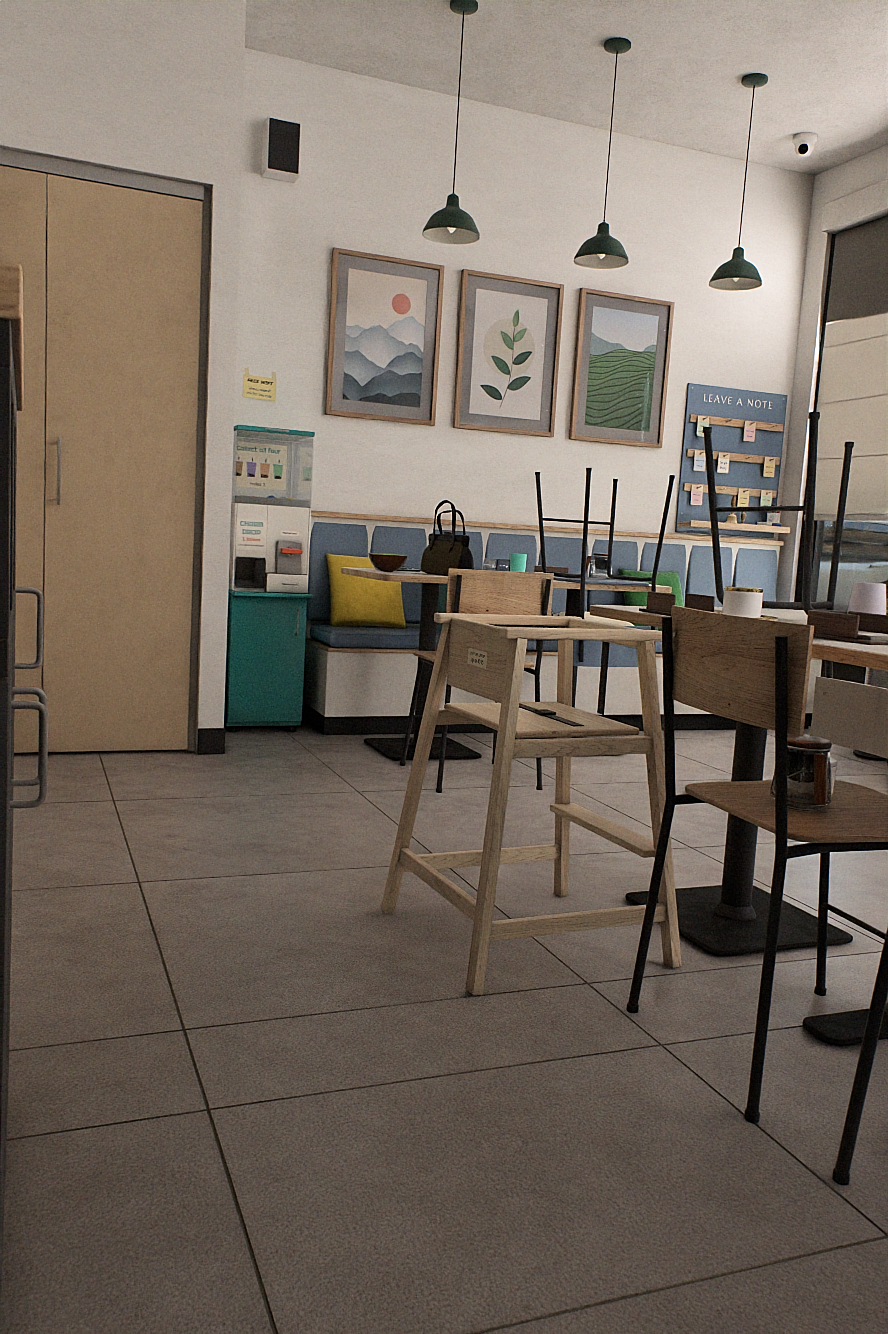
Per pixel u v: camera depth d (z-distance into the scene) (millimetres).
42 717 1069
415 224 4960
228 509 4049
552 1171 1517
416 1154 1539
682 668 1906
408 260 4940
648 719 2242
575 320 5319
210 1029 1881
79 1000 1967
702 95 4797
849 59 4392
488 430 5195
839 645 1820
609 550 4689
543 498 5384
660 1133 1633
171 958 2177
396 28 4335
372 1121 1617
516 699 2094
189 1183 1443
